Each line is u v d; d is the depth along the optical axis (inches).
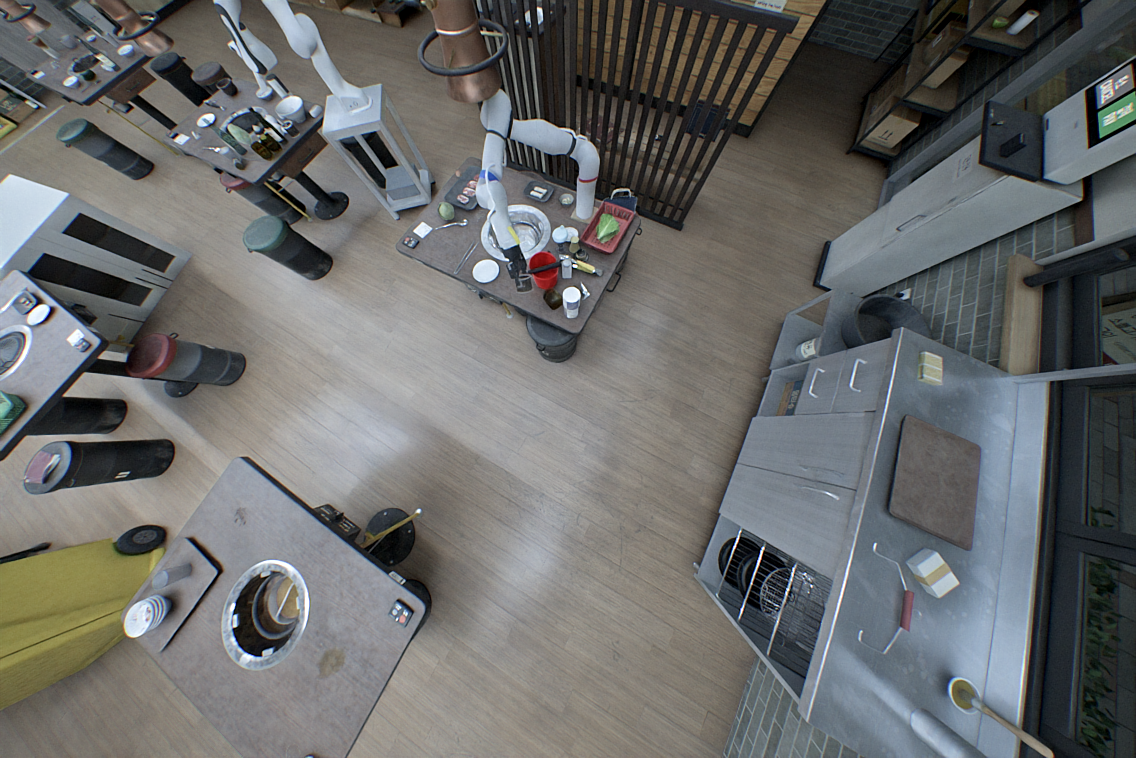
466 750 52.15
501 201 31.30
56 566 50.65
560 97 63.85
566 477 65.71
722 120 57.98
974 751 22.55
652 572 59.37
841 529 33.53
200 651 35.22
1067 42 51.20
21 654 42.26
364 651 34.55
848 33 100.40
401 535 63.01
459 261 50.29
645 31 46.23
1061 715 25.04
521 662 55.90
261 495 40.59
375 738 53.23
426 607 35.88
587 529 62.39
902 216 56.27
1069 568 28.38
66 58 81.67
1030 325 38.91
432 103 105.77
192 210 96.98
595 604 58.22
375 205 92.11
